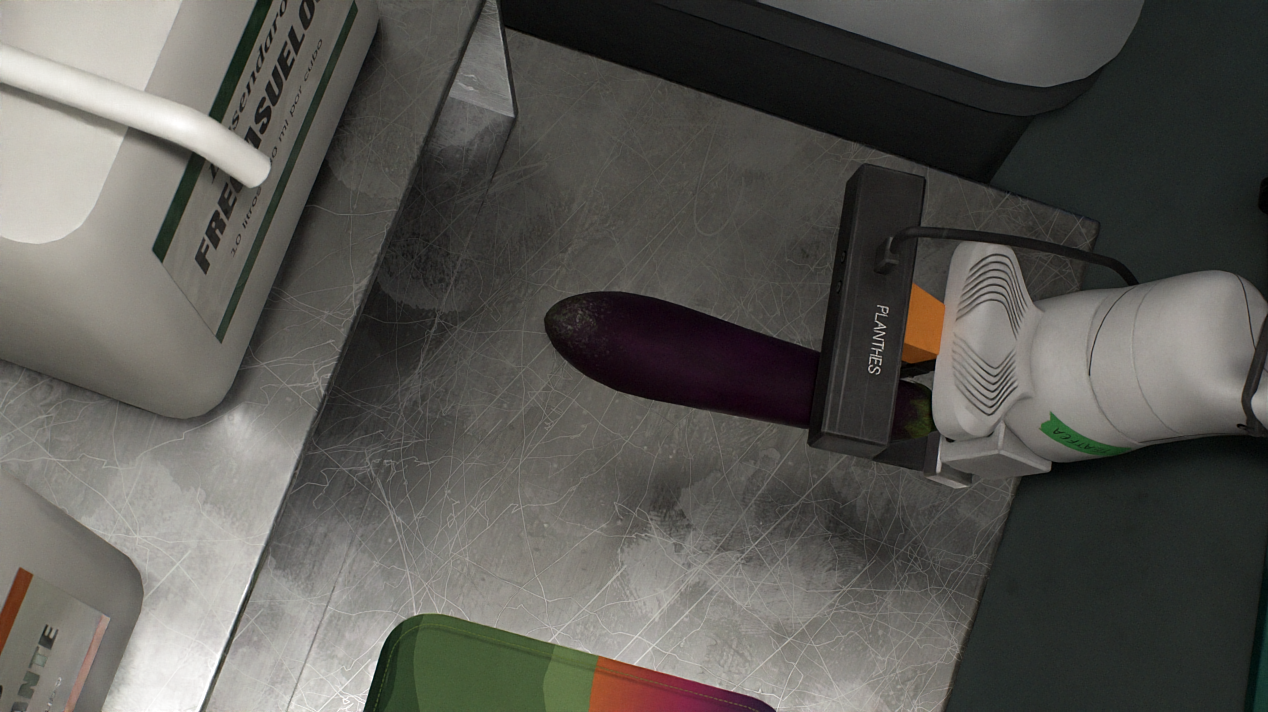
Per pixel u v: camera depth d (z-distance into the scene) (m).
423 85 1.110
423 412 1.287
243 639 1.251
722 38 1.446
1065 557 2.124
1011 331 0.993
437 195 1.311
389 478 1.278
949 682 1.251
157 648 1.046
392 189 1.097
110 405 1.072
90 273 0.832
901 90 1.424
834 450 0.975
